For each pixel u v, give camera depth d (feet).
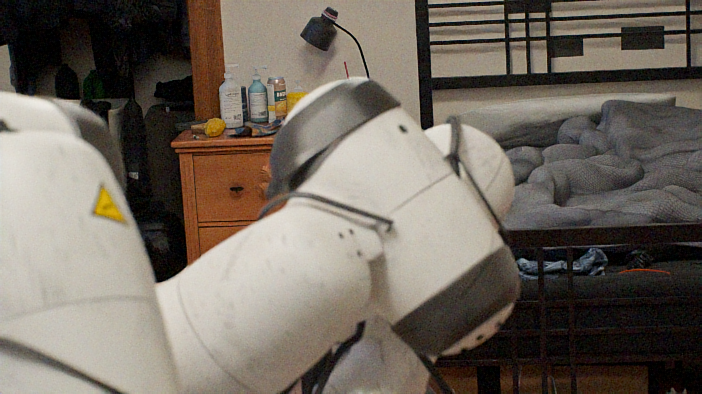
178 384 2.817
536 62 20.375
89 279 2.737
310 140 4.038
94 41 21.659
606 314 14.213
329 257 3.847
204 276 3.915
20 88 22.706
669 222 14.783
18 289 2.710
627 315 14.206
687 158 17.338
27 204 2.768
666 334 14.197
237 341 3.855
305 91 20.286
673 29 20.153
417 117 20.640
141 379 2.718
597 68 20.328
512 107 19.135
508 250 4.129
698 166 16.930
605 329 14.172
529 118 19.150
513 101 19.288
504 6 20.045
